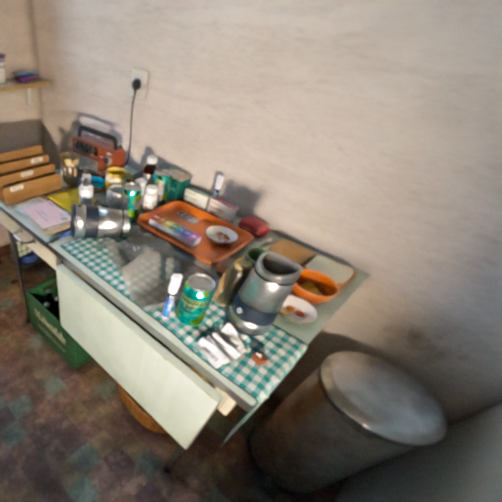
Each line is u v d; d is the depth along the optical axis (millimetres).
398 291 859
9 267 2034
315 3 739
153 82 1125
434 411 783
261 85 881
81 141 1230
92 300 829
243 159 1007
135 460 1211
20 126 1690
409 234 790
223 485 1158
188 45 980
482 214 694
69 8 1264
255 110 918
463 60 628
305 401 923
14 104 1605
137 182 1088
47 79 1556
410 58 672
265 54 844
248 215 1080
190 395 679
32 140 1781
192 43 969
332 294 772
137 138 1294
